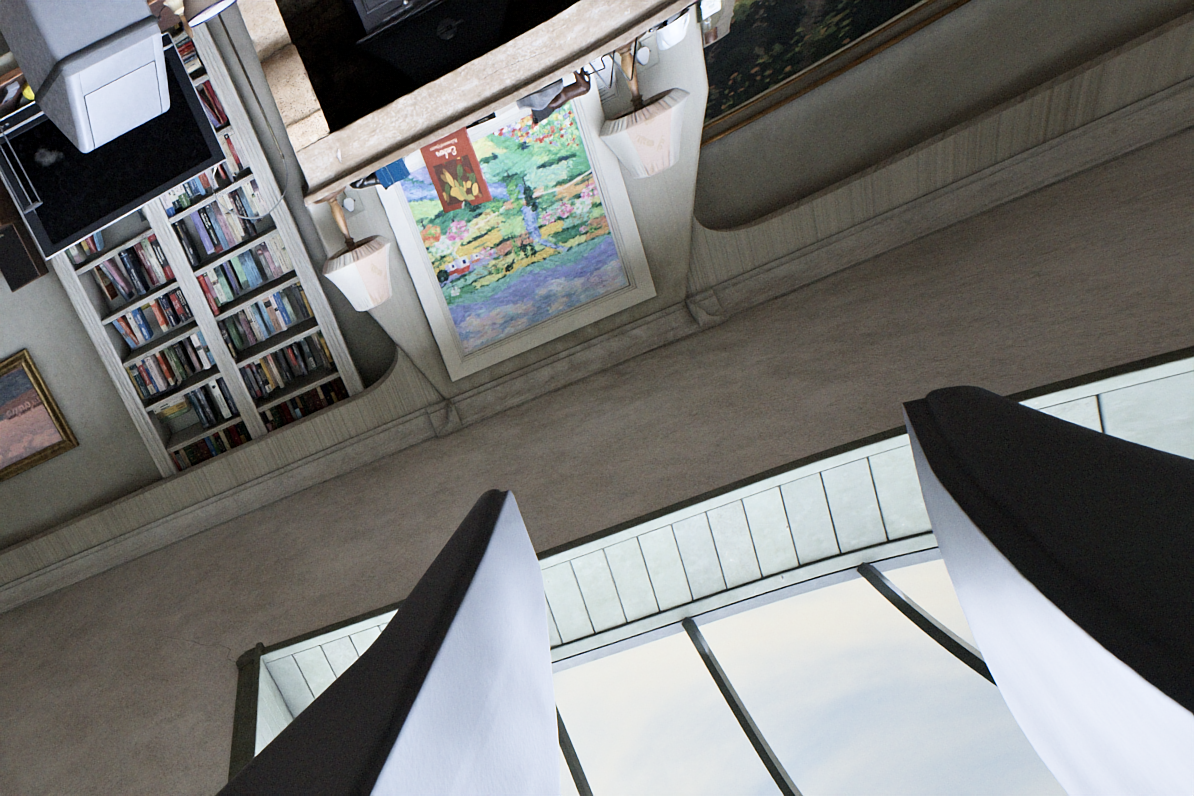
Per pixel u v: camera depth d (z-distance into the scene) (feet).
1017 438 0.204
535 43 10.797
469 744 0.246
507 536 0.293
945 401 0.225
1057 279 9.892
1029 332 9.221
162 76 9.067
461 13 12.338
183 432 17.011
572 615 9.748
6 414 17.831
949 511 0.203
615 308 13.221
